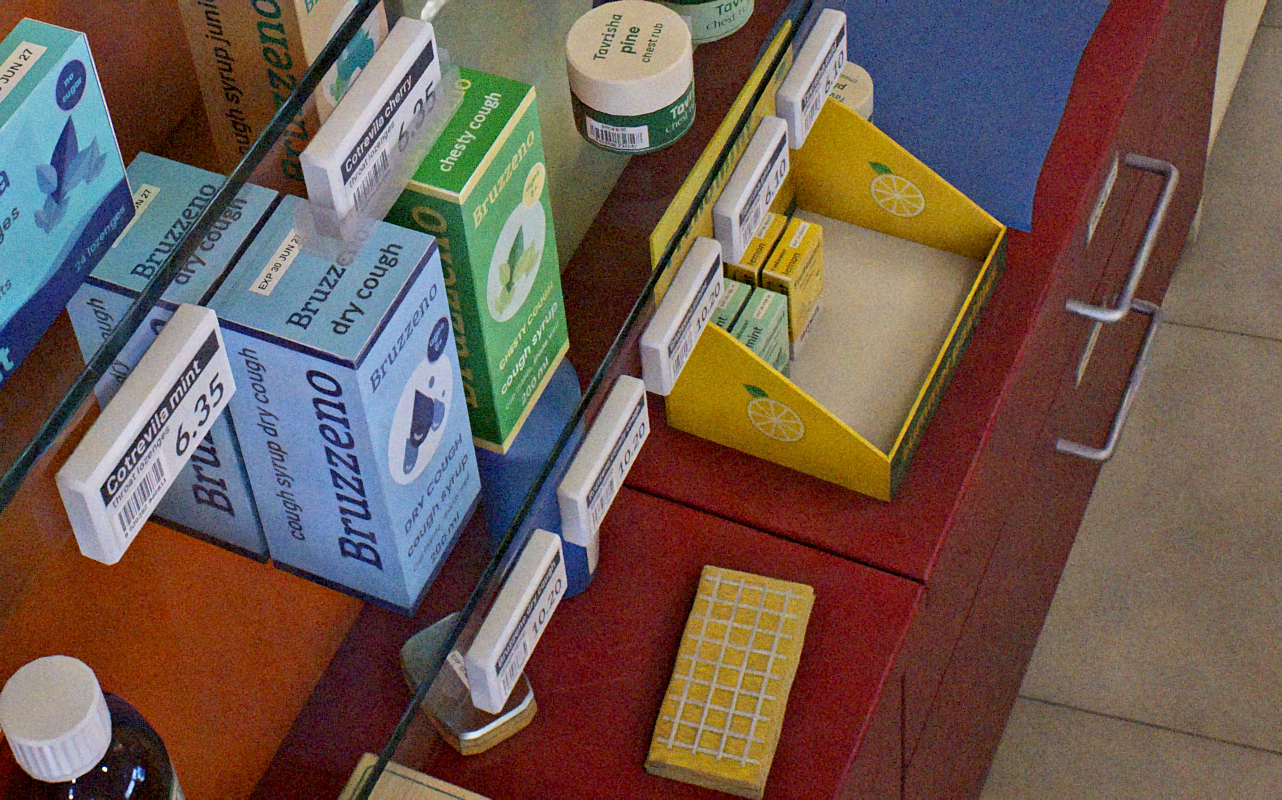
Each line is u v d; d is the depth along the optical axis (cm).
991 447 151.0
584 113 107.1
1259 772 196.6
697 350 146.9
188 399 64.3
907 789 159.4
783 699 136.6
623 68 105.0
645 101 105.1
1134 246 198.8
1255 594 209.1
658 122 106.1
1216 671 204.1
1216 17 213.4
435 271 85.5
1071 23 175.6
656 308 102.1
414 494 88.2
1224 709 201.3
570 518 96.3
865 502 146.8
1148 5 176.1
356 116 69.7
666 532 147.4
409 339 84.8
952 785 175.6
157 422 63.1
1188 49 202.0
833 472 147.6
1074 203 162.6
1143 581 211.7
